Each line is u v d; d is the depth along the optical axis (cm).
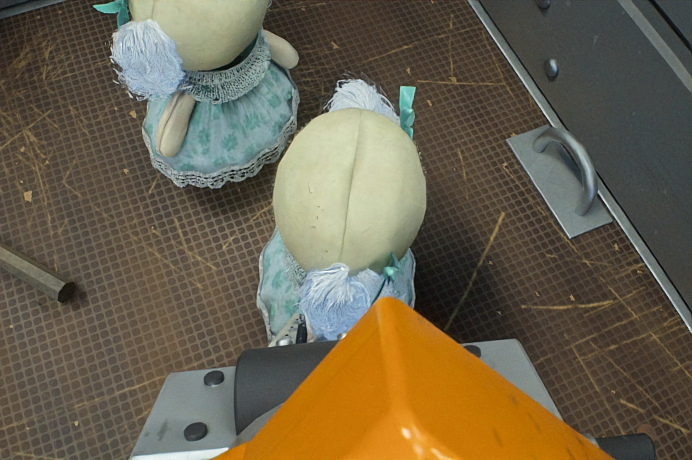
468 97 41.5
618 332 35.1
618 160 37.1
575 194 38.5
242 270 35.1
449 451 6.7
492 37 44.0
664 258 36.3
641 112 34.0
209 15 25.4
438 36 43.7
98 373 32.1
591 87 37.1
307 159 21.6
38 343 32.5
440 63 42.6
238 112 32.4
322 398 8.8
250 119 32.8
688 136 31.5
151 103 34.2
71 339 32.7
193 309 33.9
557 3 37.3
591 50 36.0
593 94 37.1
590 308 35.6
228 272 35.0
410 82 41.7
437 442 6.7
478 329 34.6
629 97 34.5
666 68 31.3
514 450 8.0
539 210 38.2
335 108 24.8
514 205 38.2
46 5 42.7
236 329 33.6
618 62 34.3
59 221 35.6
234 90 30.8
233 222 36.3
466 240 36.9
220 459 11.6
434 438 6.7
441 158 39.3
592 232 37.8
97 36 41.5
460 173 38.9
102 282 34.2
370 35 43.3
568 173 39.2
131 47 25.2
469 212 37.8
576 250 37.1
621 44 33.7
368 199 20.9
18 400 31.2
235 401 16.1
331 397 8.5
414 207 21.9
